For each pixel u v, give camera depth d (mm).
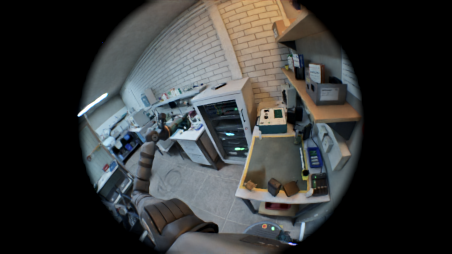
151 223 85
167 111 2259
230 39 988
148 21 721
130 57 1337
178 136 1455
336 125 228
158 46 1342
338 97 223
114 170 1185
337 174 267
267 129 811
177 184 1660
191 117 1779
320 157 450
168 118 2230
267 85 1204
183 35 1128
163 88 1922
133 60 1553
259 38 891
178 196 1434
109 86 1757
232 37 985
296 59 572
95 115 2199
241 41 985
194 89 1437
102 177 1067
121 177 1508
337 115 208
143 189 274
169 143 2527
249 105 1086
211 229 109
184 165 2038
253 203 1057
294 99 932
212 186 1465
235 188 1327
